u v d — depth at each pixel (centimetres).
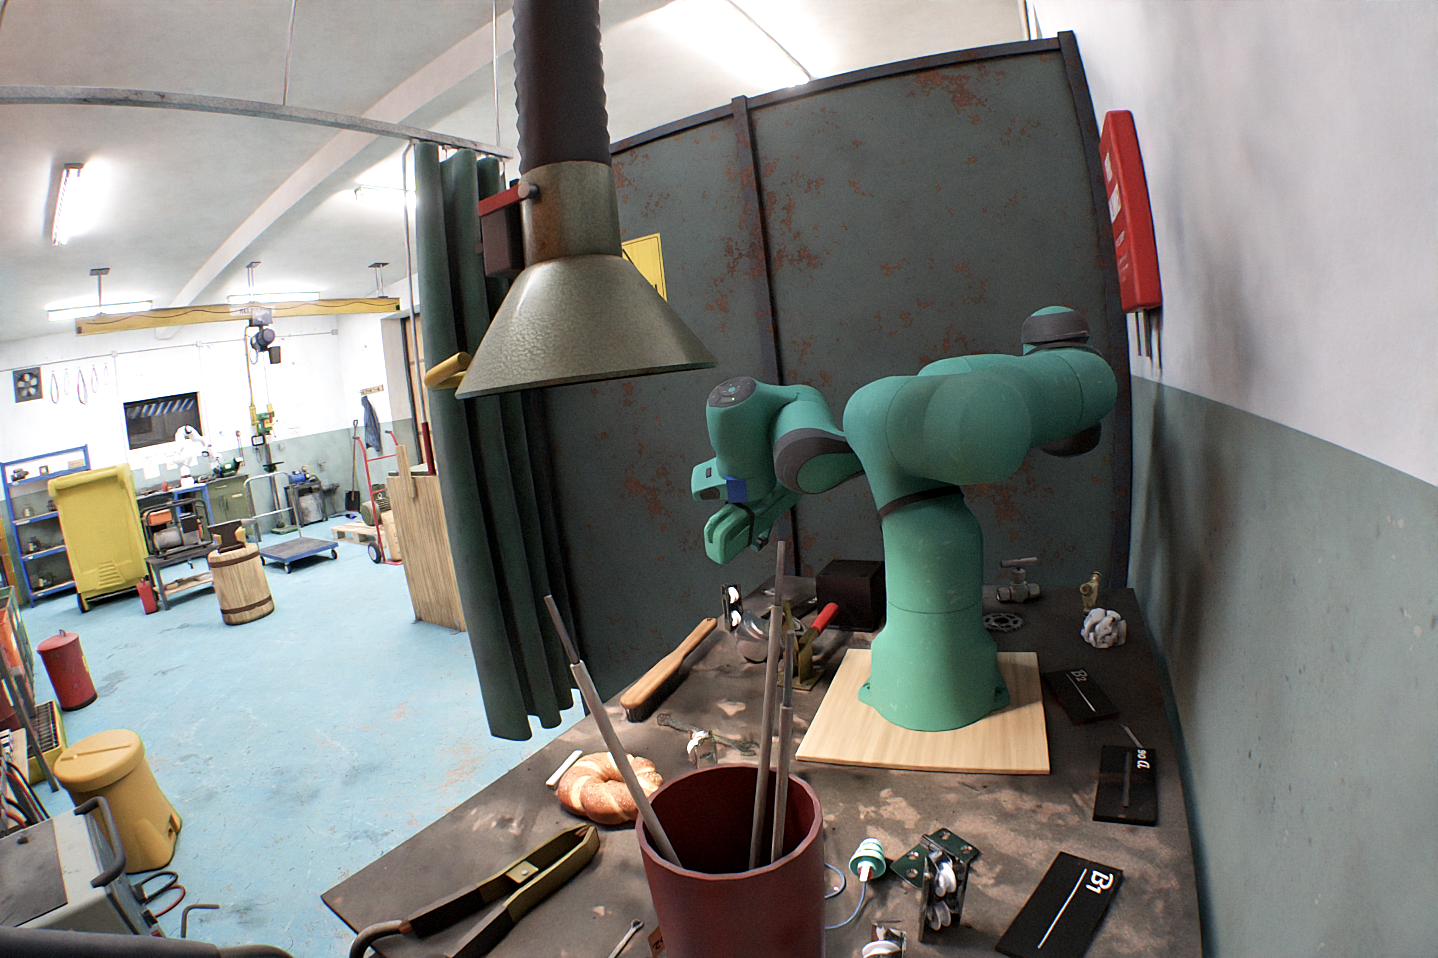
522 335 53.4
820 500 145.6
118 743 130.7
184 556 409.6
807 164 130.1
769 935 20.6
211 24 149.3
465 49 226.2
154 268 391.8
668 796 26.0
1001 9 226.7
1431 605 13.8
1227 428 45.3
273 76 204.3
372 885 44.7
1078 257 106.5
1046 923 34.2
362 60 218.5
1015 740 58.3
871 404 66.2
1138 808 43.0
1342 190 18.7
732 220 142.0
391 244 541.7
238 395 675.7
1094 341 108.6
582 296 54.6
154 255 363.8
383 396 766.5
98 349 499.3
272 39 176.8
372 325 754.5
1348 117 16.0
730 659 90.6
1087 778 50.2
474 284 150.2
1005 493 123.9
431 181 136.0
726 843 27.9
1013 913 36.8
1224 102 31.8
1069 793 48.9
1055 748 56.4
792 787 25.7
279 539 656.7
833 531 145.5
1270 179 27.6
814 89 123.9
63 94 59.4
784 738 18.4
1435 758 11.4
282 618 368.7
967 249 117.6
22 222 210.8
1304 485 28.4
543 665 169.0
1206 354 50.8
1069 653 75.6
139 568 426.6
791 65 291.4
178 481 599.8
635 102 331.0
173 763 183.3
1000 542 126.2
